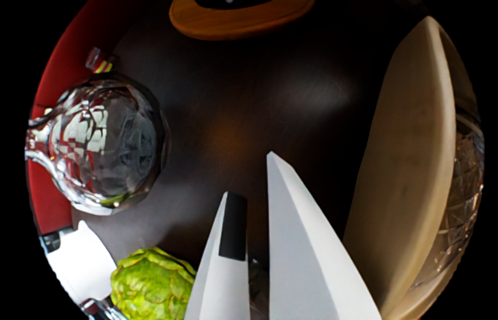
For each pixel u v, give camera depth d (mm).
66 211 364
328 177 139
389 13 117
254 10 124
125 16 280
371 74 130
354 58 132
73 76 231
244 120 144
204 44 145
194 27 130
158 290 83
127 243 163
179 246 154
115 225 164
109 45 315
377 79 130
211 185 148
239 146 145
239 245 55
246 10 125
